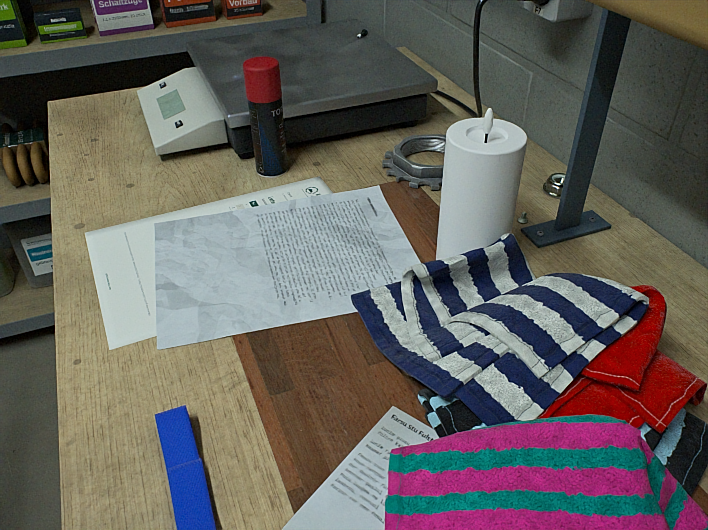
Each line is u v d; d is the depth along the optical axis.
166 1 1.477
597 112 0.633
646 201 0.730
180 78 0.982
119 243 0.717
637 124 0.718
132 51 1.466
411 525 0.430
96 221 0.754
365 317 0.599
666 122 0.676
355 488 0.467
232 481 0.475
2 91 1.775
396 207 0.767
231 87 0.879
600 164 0.788
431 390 0.517
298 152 0.883
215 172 0.842
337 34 1.049
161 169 0.851
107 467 0.486
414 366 0.523
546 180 0.792
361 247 0.703
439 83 1.071
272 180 0.824
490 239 0.620
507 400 0.478
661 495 0.430
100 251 0.706
